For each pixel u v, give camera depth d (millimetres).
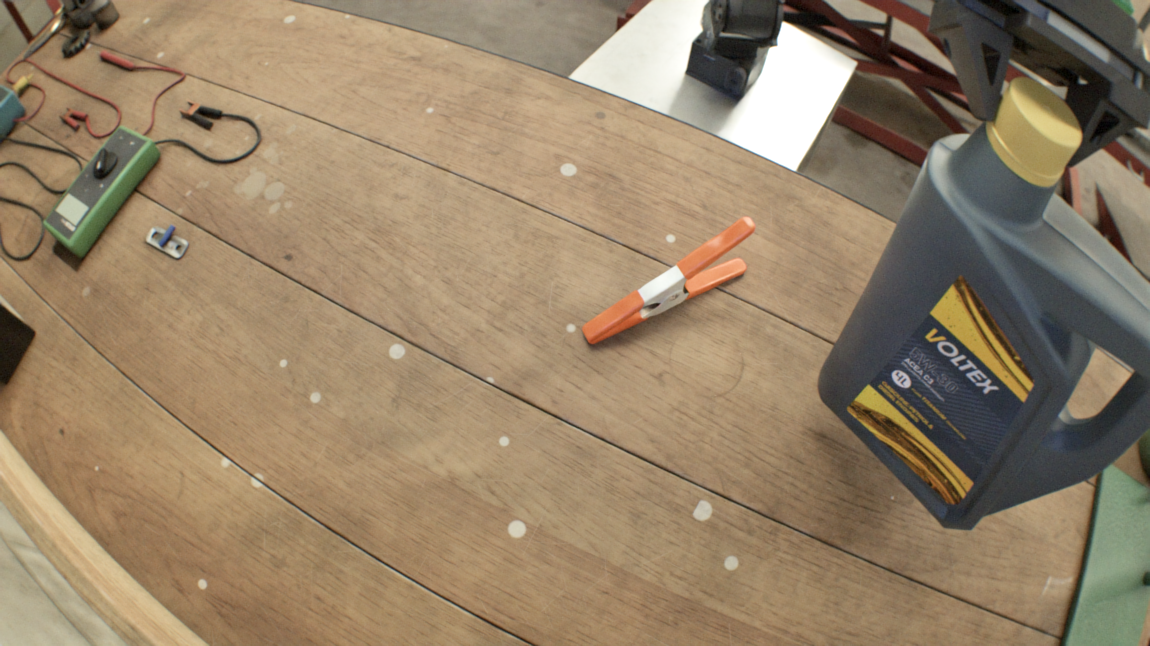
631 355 518
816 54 952
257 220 579
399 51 674
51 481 465
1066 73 223
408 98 641
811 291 542
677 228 569
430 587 443
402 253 560
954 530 445
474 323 531
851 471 473
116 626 344
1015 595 413
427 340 525
